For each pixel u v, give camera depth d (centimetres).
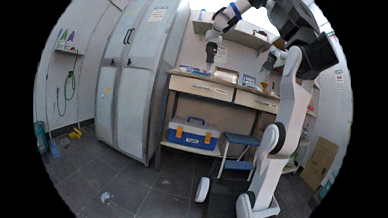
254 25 94.7
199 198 49.3
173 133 78.2
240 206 29.1
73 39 38.1
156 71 68.6
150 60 67.9
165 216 37.0
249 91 65.8
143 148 76.2
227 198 45.2
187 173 87.7
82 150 55.9
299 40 18.6
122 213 26.2
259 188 30.2
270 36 94.1
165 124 118.1
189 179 79.7
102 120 78.8
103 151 74.7
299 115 26.4
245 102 66.7
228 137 82.1
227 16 37.3
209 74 97.1
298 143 26.4
